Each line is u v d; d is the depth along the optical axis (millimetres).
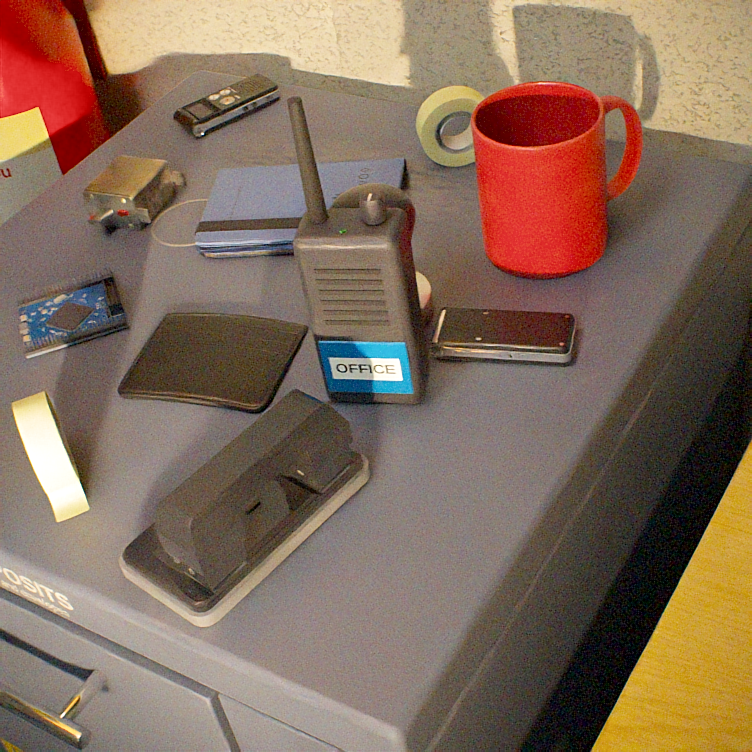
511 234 762
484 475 659
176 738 691
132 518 673
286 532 631
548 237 755
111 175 897
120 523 671
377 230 638
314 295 664
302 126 612
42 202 940
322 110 983
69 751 851
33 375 781
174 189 918
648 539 836
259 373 741
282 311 793
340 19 996
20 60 1039
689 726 605
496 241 777
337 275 651
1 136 1073
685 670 630
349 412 712
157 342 779
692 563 681
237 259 844
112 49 1167
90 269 861
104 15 1142
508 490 648
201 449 706
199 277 835
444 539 629
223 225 858
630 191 837
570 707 778
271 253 841
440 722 585
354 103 984
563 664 738
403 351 677
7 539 674
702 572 675
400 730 550
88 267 864
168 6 1090
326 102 992
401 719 553
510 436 678
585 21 877
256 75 1015
